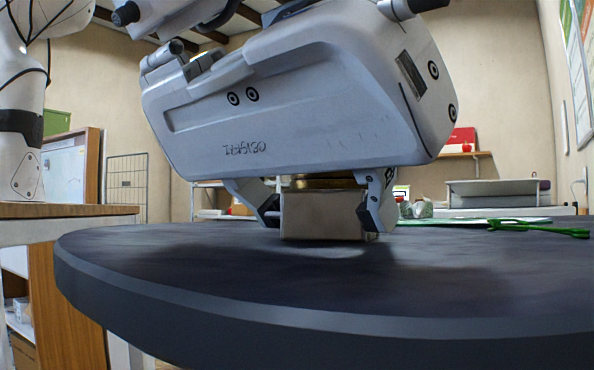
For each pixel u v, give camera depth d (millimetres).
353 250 195
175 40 250
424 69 166
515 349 63
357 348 74
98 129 1894
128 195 5030
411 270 129
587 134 1447
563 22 1760
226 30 5120
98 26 4591
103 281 117
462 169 3805
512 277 104
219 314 88
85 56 4454
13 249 1633
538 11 3332
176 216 5579
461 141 3719
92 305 124
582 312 61
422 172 4002
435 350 67
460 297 86
